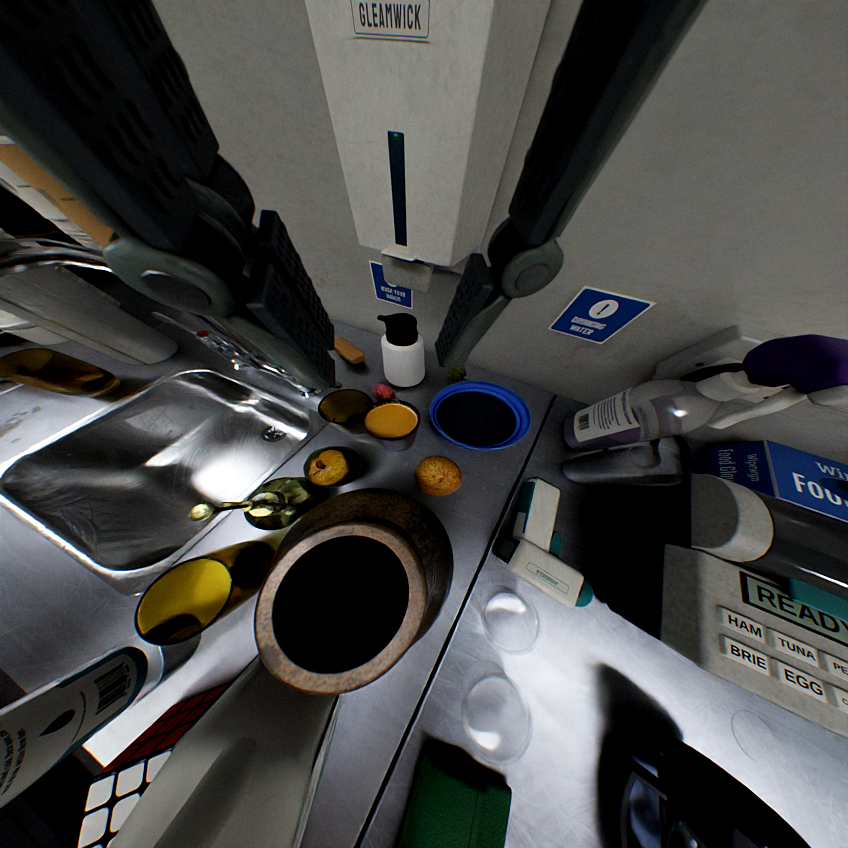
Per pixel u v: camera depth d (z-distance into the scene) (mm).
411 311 396
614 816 178
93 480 366
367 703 203
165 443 443
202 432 480
